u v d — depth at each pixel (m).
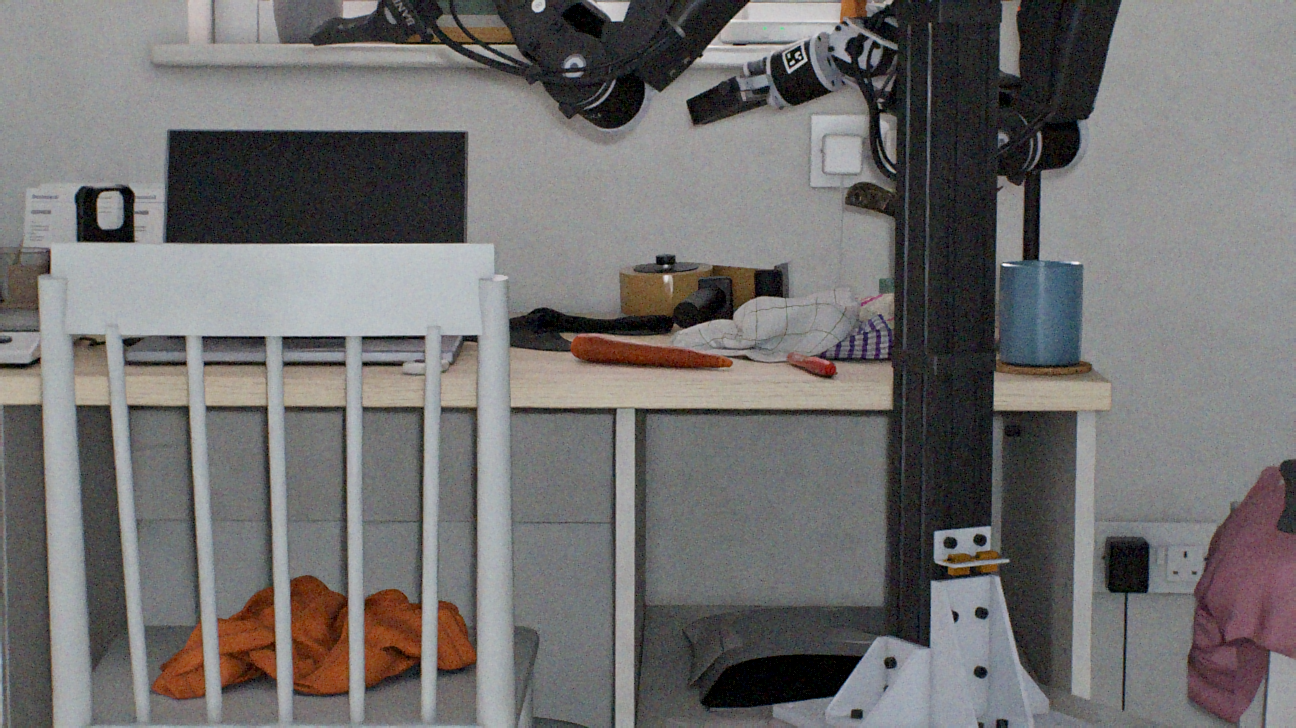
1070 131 2.403
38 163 3.237
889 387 2.546
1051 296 2.595
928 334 2.256
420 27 2.289
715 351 2.773
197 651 2.530
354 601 2.384
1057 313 2.599
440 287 2.317
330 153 2.903
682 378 2.553
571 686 3.295
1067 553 2.638
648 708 2.706
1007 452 3.146
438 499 2.364
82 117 3.230
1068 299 2.602
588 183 3.229
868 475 3.206
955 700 2.248
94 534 3.002
